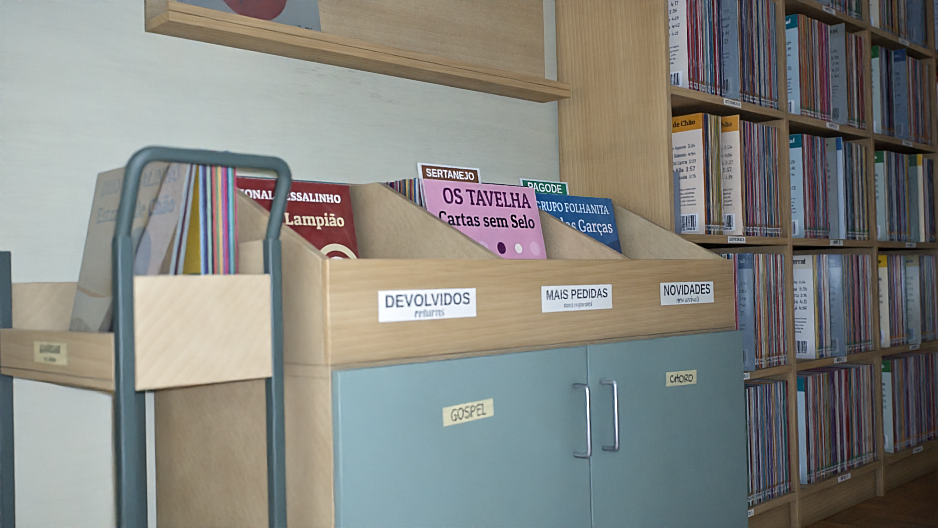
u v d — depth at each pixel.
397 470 1.355
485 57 2.305
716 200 2.429
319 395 1.316
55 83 1.584
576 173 2.439
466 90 2.272
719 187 2.440
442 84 2.205
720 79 2.464
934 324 3.477
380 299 1.365
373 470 1.324
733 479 2.010
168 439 1.637
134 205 1.149
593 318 1.716
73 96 1.604
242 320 1.267
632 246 2.245
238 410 1.470
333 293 1.307
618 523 1.720
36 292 1.505
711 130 2.423
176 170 1.340
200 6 1.707
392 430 1.351
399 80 2.123
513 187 1.919
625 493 1.738
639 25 2.296
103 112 1.640
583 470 1.653
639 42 2.297
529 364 1.562
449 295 1.462
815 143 2.842
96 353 1.196
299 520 1.352
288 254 1.369
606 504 1.697
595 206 2.216
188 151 1.171
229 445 1.490
